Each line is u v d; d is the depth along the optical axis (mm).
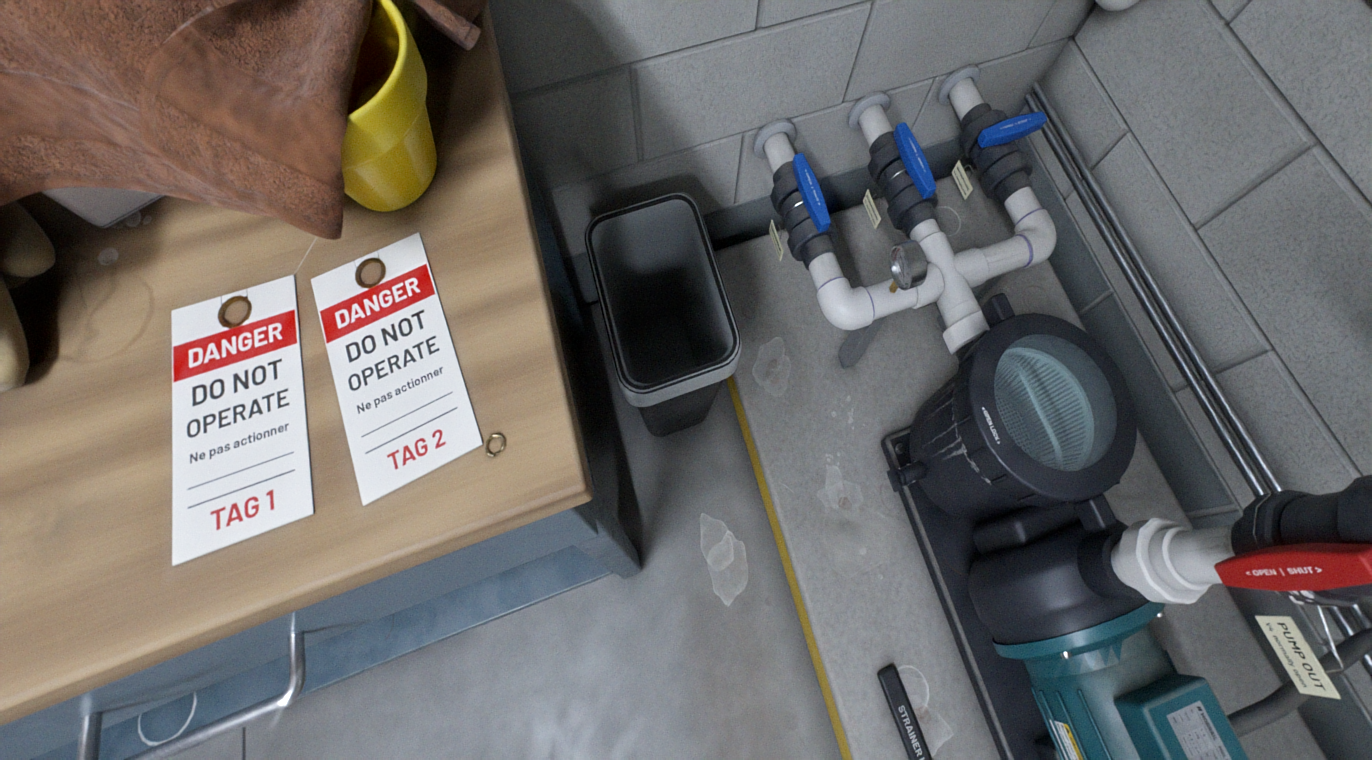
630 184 1079
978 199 1380
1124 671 807
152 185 363
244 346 381
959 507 1008
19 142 334
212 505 348
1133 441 819
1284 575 514
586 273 1275
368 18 348
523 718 1104
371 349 383
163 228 409
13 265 372
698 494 1253
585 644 1149
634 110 937
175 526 344
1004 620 873
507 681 1123
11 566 337
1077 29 1167
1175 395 1144
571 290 1178
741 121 1040
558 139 926
